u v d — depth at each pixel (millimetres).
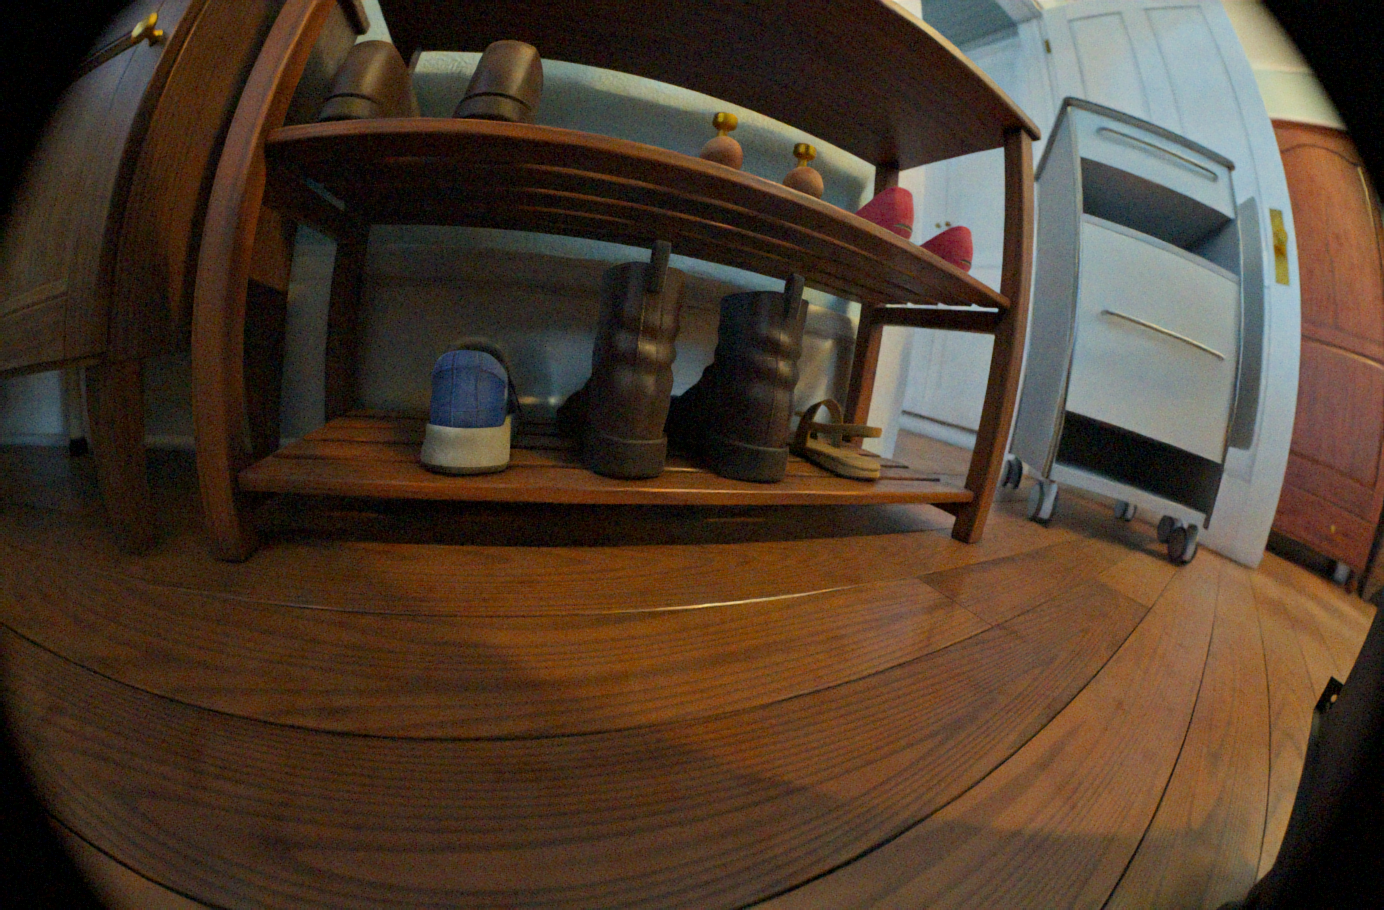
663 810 151
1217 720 144
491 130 226
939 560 462
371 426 409
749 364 388
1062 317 647
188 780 68
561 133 244
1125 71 572
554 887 106
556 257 569
